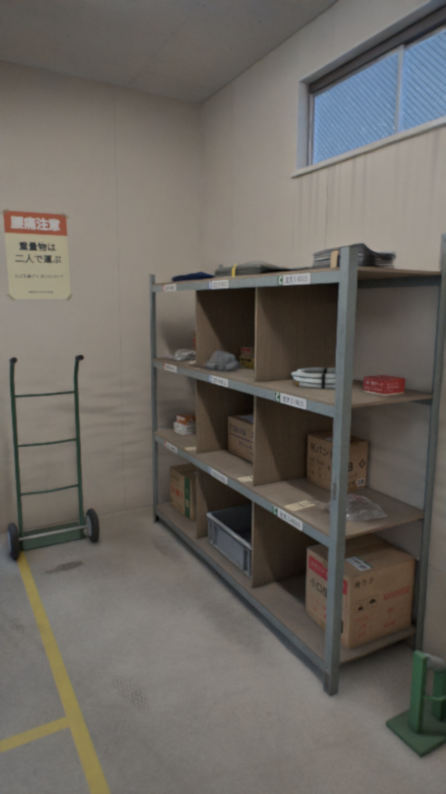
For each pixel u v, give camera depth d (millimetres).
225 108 3221
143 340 3543
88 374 3391
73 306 3283
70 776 1586
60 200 3156
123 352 3485
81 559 2935
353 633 1998
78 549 3055
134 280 3452
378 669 2062
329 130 2533
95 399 3437
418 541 2129
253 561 2401
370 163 2211
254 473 2333
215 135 3354
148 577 2746
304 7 2365
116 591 2610
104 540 3174
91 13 2426
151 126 3363
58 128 3094
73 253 3237
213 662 2096
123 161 3307
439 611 2062
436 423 1991
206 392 2830
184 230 3575
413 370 2088
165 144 3425
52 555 2980
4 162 2980
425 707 1843
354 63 2335
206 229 3555
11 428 3204
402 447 2168
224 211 3322
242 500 3050
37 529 3309
